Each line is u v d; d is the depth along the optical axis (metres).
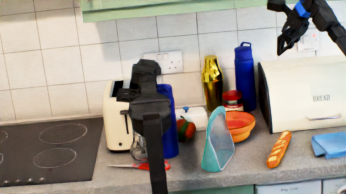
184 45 2.459
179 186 1.993
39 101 2.531
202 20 2.425
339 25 1.775
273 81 2.262
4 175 2.102
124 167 2.099
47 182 2.032
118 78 2.352
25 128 2.471
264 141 2.185
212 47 2.464
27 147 2.301
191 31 2.440
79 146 2.270
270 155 2.030
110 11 2.110
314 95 2.225
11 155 2.247
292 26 1.884
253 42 2.460
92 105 2.541
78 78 2.499
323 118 2.181
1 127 2.503
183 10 2.114
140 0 2.076
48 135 2.387
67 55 2.464
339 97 2.220
